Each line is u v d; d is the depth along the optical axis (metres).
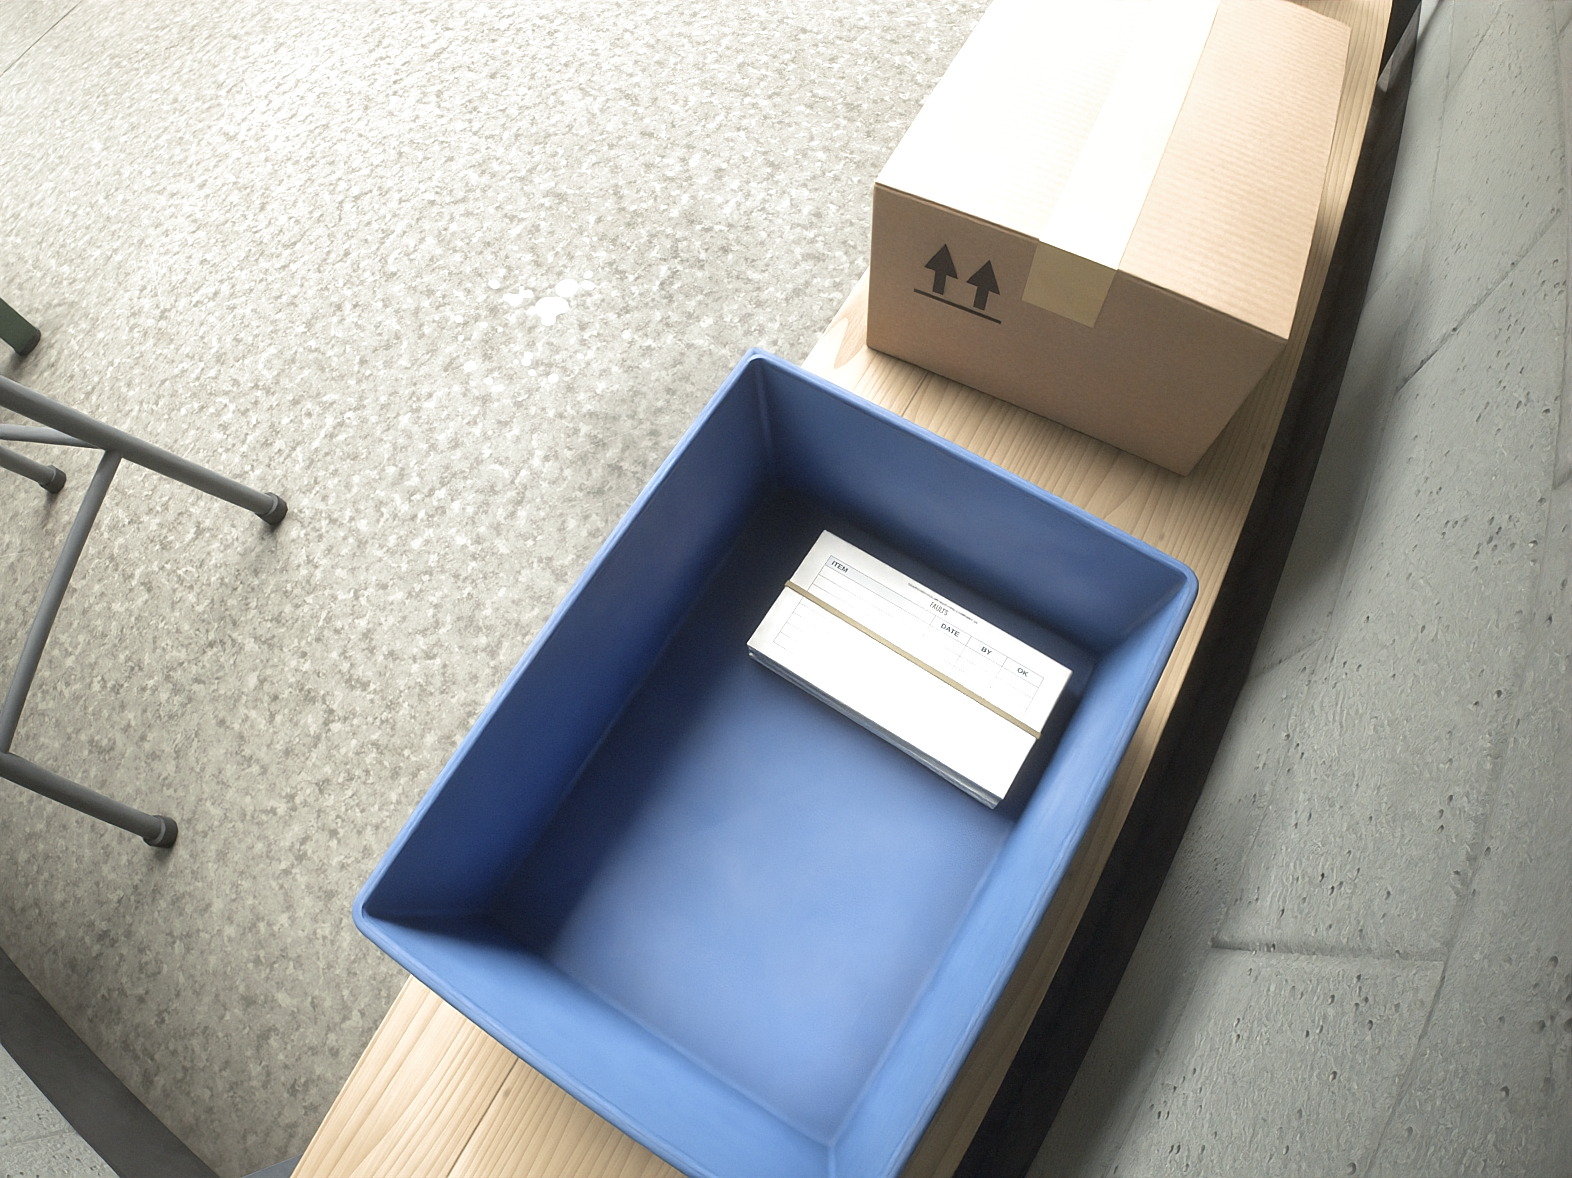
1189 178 0.495
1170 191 0.491
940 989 0.457
